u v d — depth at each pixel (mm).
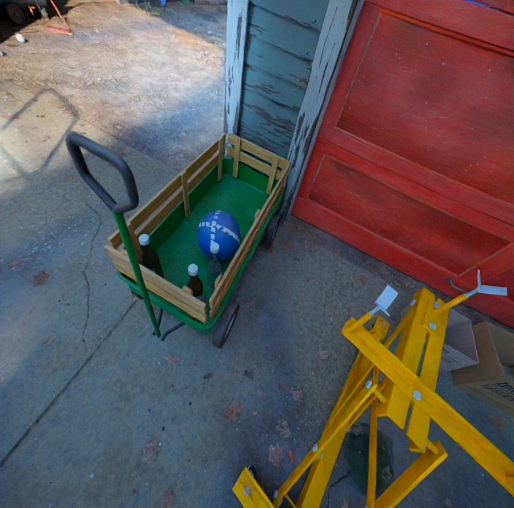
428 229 1294
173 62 2725
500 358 1282
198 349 1026
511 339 1167
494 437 1088
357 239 1532
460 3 771
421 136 1035
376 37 898
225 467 825
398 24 856
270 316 1187
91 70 2200
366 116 1074
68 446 779
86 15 2901
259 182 1332
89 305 1032
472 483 968
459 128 968
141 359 957
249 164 1269
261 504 721
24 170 1379
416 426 587
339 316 1271
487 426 1109
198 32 3555
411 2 807
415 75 920
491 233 1168
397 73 937
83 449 781
